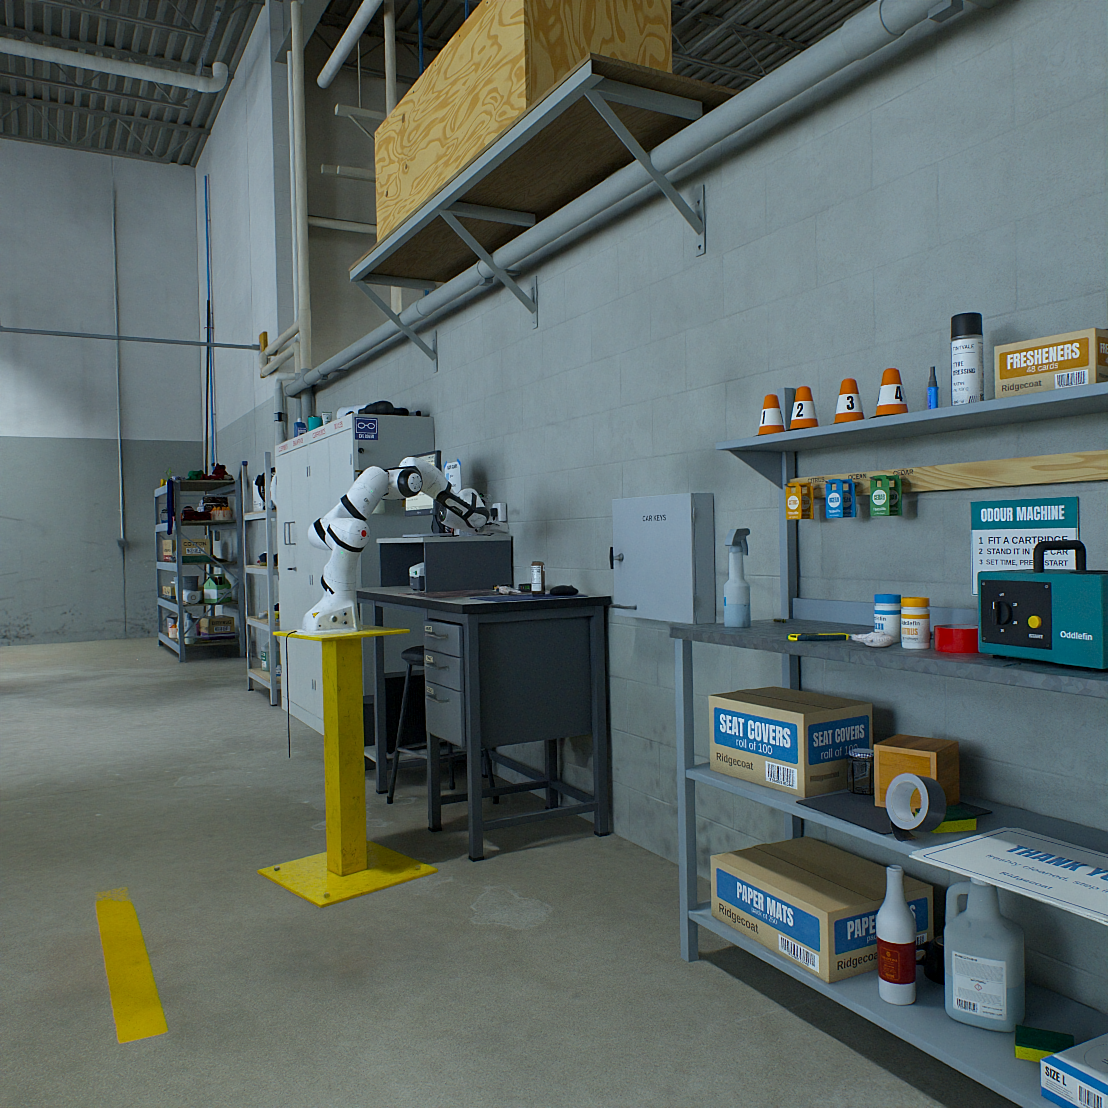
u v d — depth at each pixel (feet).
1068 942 6.725
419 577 13.893
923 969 7.160
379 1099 6.431
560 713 11.814
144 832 12.542
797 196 8.883
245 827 12.665
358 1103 6.391
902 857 8.008
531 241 12.187
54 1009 7.785
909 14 6.952
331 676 10.656
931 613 7.549
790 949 7.328
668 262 10.704
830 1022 7.308
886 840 6.388
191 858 11.461
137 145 38.158
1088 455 6.384
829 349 8.582
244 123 31.008
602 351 11.989
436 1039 7.187
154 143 38.004
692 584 9.970
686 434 10.493
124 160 38.920
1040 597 5.562
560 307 12.901
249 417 31.581
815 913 7.067
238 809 13.531
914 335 7.754
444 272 16.321
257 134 29.325
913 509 7.810
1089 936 6.588
